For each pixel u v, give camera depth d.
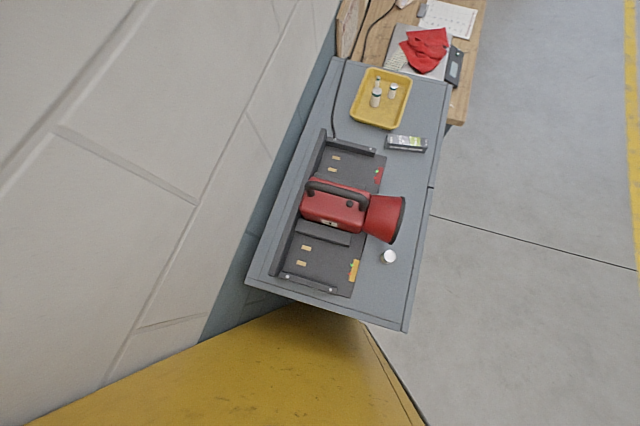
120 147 0.254
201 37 0.315
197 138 0.352
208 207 0.422
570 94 2.249
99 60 0.220
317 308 1.573
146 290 0.339
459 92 1.124
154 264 0.339
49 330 0.244
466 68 1.168
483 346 1.610
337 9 0.833
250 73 0.437
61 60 0.199
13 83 0.180
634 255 1.810
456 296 1.702
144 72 0.258
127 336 0.332
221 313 0.587
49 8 0.187
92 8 0.209
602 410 1.526
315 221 0.655
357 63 0.883
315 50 0.728
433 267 1.760
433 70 1.074
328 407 0.401
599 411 1.524
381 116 0.809
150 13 0.251
